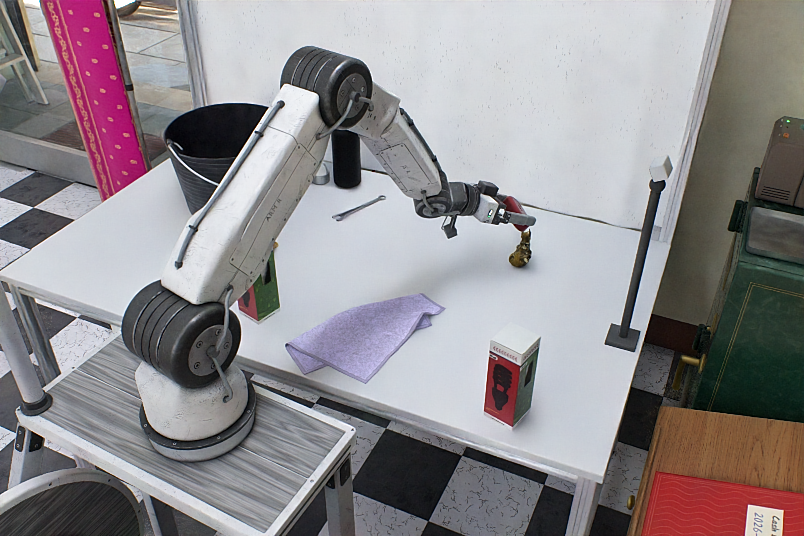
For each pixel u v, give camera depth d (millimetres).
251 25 1990
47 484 1258
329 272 1697
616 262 1733
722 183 2215
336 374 1431
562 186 1865
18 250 3082
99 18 2565
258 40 2010
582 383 1414
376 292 1638
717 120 2124
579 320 1563
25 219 3276
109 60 2648
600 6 1597
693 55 1578
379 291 1641
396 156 1356
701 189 2252
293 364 1453
